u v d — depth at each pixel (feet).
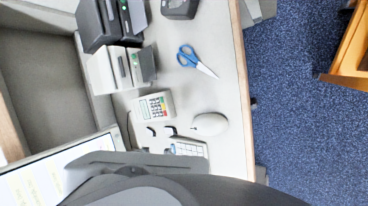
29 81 1.508
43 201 1.009
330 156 2.368
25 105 1.471
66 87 1.804
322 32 2.092
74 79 1.887
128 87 1.144
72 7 1.363
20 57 1.455
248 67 2.944
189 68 1.057
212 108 1.009
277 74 2.630
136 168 0.462
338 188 2.385
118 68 1.076
